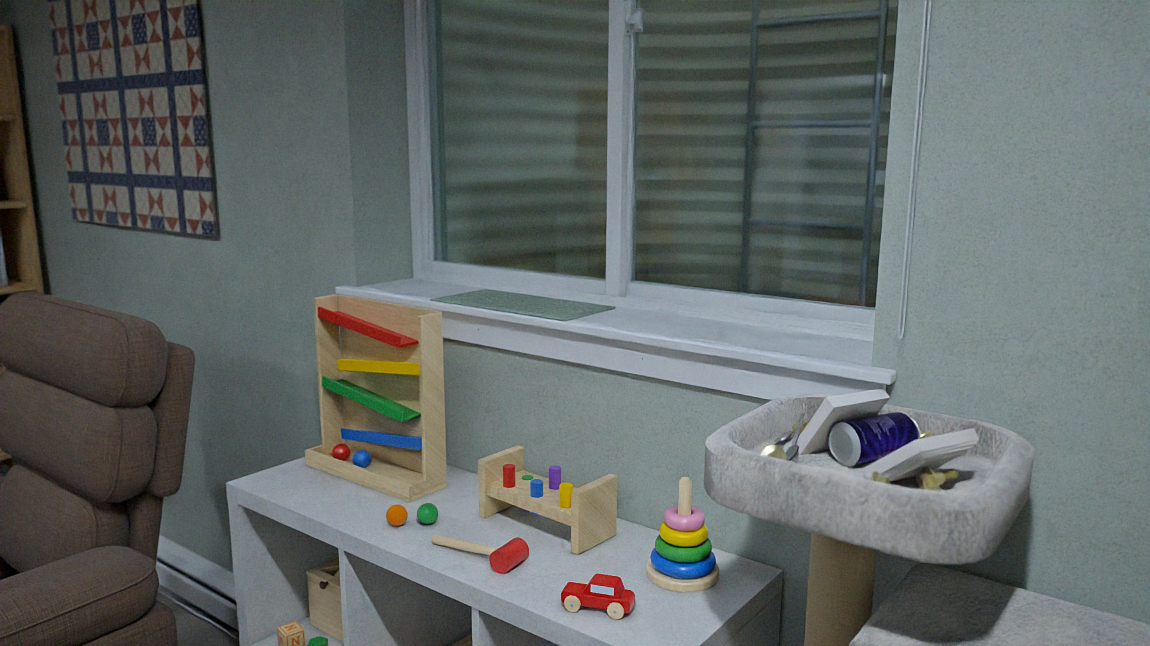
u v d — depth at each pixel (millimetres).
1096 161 1102
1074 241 1131
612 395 1634
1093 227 1116
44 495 1959
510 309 1743
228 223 2332
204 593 2615
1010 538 1239
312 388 2219
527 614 1327
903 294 1276
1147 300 1093
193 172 2365
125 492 1823
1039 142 1137
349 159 1986
